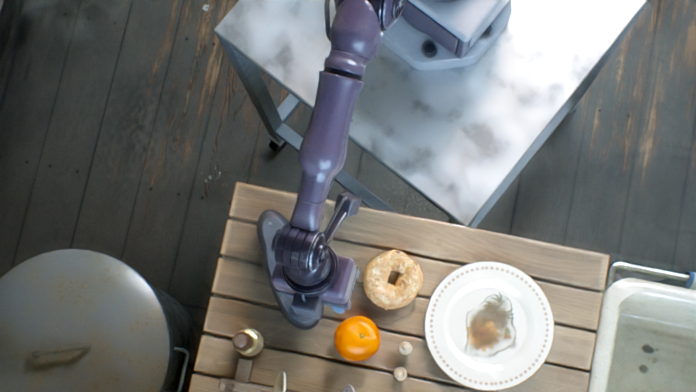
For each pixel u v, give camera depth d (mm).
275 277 1228
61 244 2541
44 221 2553
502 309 1560
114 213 2549
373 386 1557
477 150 1651
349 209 1250
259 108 2169
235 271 1595
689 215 2491
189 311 2501
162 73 2604
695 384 1812
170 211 2544
